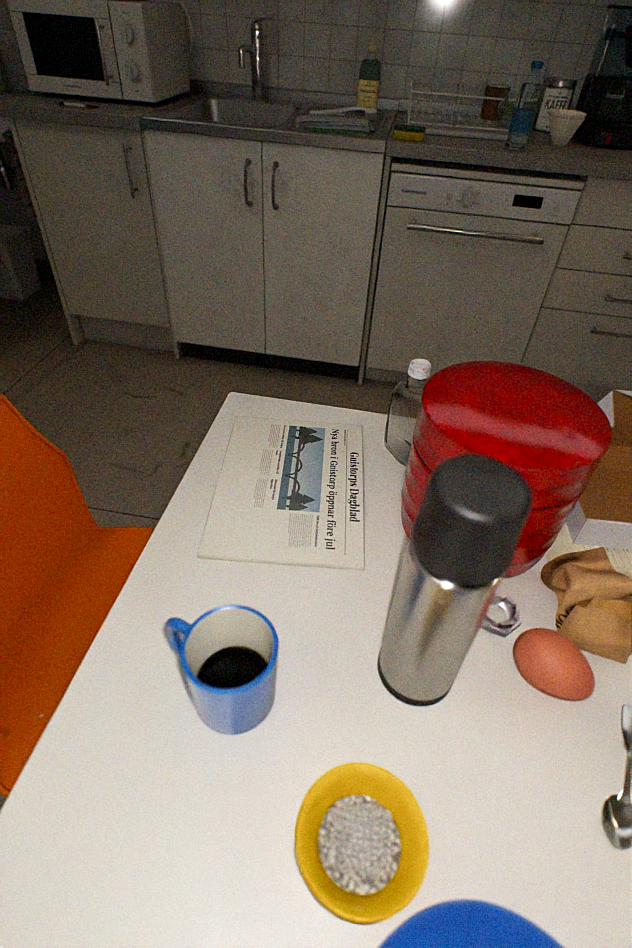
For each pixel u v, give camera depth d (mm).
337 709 500
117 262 2075
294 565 623
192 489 708
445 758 473
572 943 384
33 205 1982
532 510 532
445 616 400
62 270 2139
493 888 405
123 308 2207
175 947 371
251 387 2200
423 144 1609
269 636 466
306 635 556
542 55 1886
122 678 511
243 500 688
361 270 1908
